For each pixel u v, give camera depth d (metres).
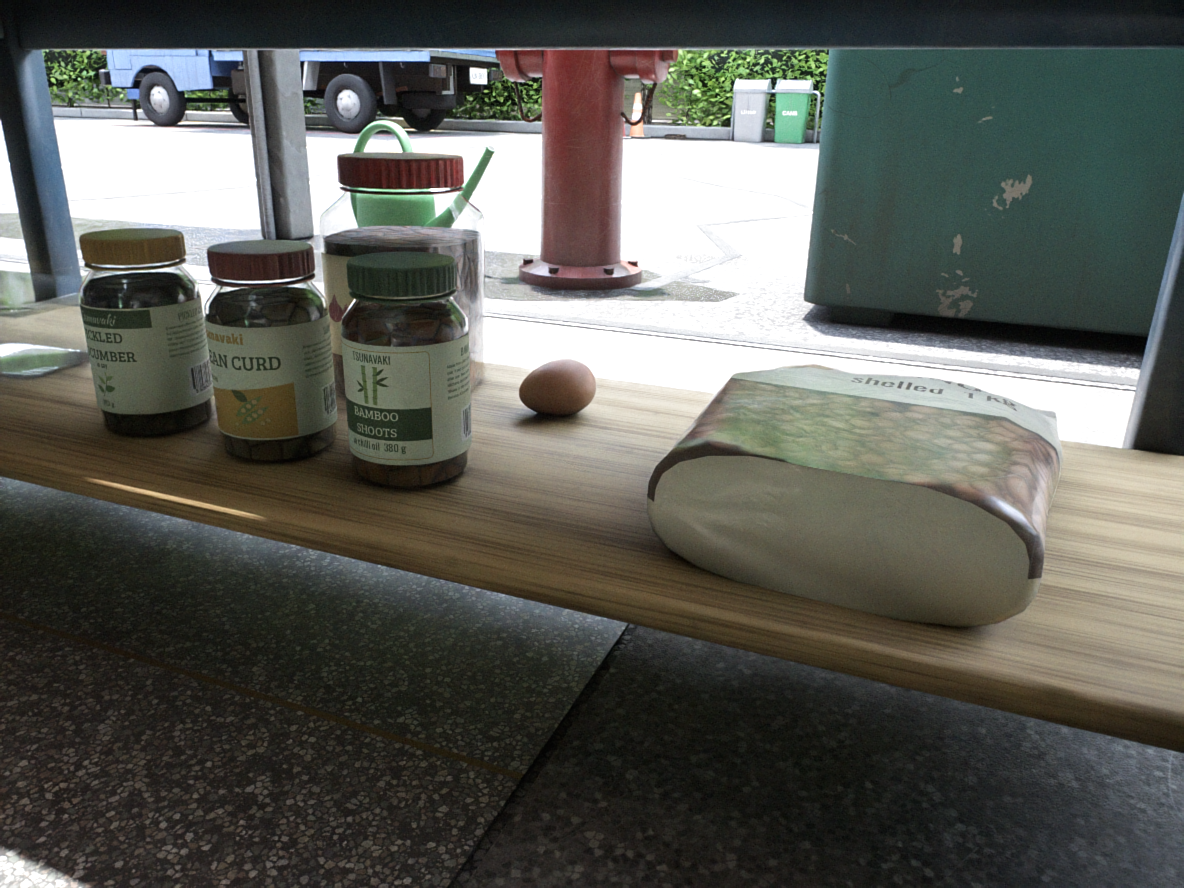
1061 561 0.446
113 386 0.565
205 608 0.652
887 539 0.383
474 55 9.549
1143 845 0.458
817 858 0.446
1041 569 0.363
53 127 0.913
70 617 0.637
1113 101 1.297
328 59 9.185
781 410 0.459
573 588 0.420
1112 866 0.445
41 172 0.909
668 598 0.405
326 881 0.427
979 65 1.346
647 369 1.264
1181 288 0.562
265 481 0.519
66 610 0.646
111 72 10.309
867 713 0.554
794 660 0.388
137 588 0.676
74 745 0.512
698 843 0.454
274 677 0.576
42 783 0.484
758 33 0.617
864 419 0.448
